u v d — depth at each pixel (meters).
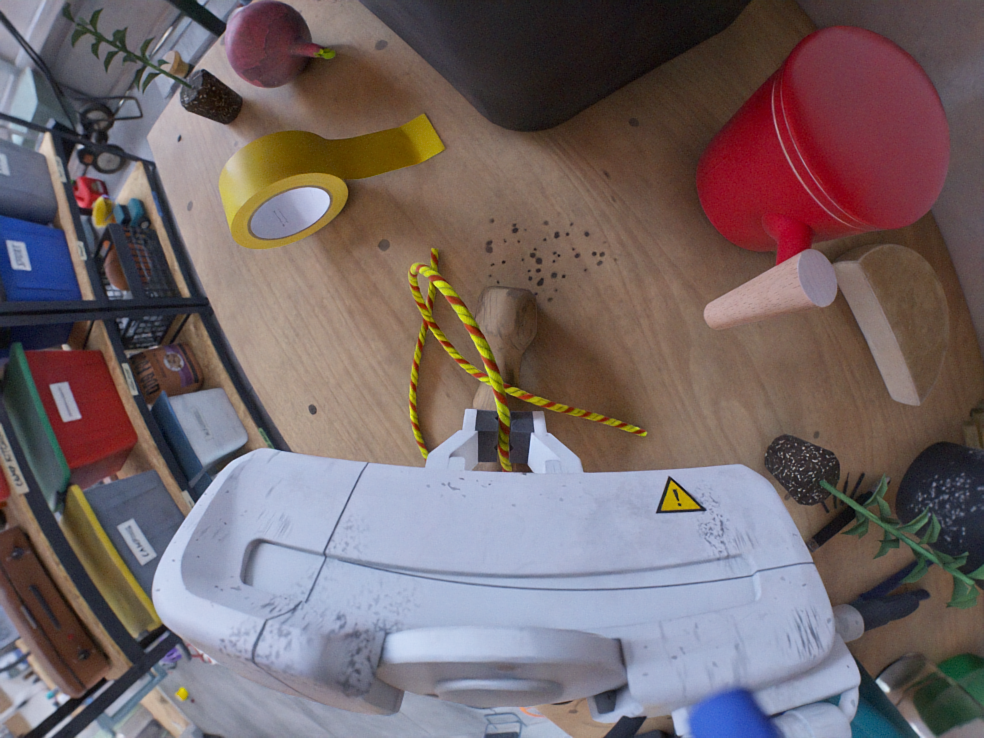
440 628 0.057
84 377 0.724
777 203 0.115
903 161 0.072
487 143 0.214
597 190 0.207
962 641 0.182
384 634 0.062
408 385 0.249
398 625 0.065
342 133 0.230
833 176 0.082
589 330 0.222
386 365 0.250
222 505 0.086
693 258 0.202
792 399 0.200
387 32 0.210
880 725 0.119
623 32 0.116
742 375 0.206
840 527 0.192
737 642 0.054
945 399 0.168
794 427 0.202
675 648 0.056
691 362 0.213
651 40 0.135
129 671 0.432
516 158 0.213
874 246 0.149
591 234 0.213
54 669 0.363
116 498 0.658
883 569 0.196
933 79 0.108
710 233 0.197
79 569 0.468
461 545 0.086
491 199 0.220
